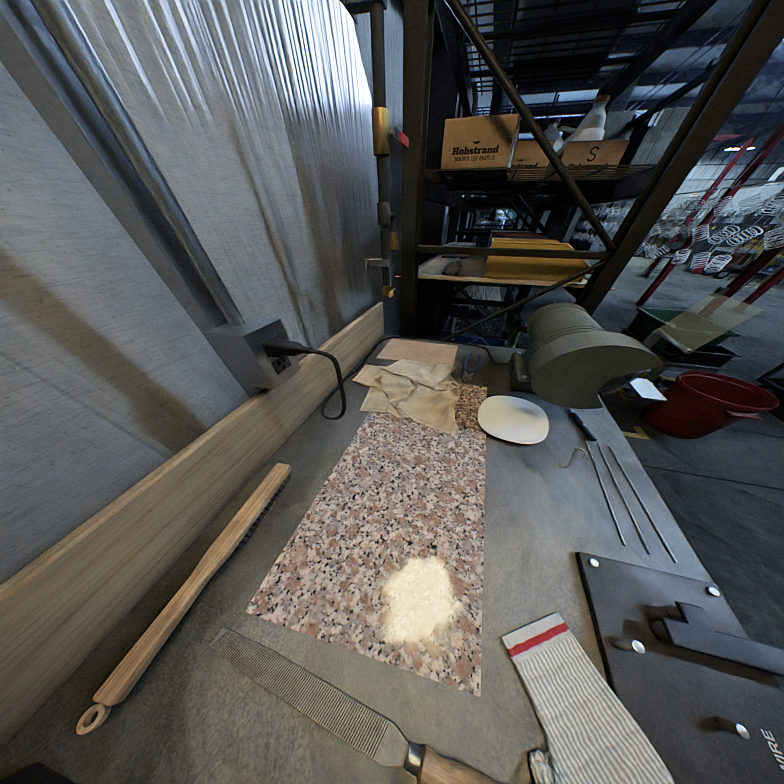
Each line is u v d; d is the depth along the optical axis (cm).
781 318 346.8
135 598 28.0
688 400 139.1
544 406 59.4
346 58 74.1
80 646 24.0
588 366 40.8
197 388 53.6
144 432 45.9
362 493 40.0
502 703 22.9
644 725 21.4
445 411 55.6
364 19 77.7
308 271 79.6
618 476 43.4
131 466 45.2
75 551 22.0
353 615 27.8
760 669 22.6
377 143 46.7
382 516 37.0
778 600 88.3
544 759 20.3
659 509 38.5
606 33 74.5
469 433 51.4
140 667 22.5
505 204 222.3
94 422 38.9
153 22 35.1
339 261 95.8
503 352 83.1
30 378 32.0
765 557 99.6
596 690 23.2
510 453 47.4
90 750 20.7
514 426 52.8
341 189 86.2
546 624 27.1
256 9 47.3
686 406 140.8
